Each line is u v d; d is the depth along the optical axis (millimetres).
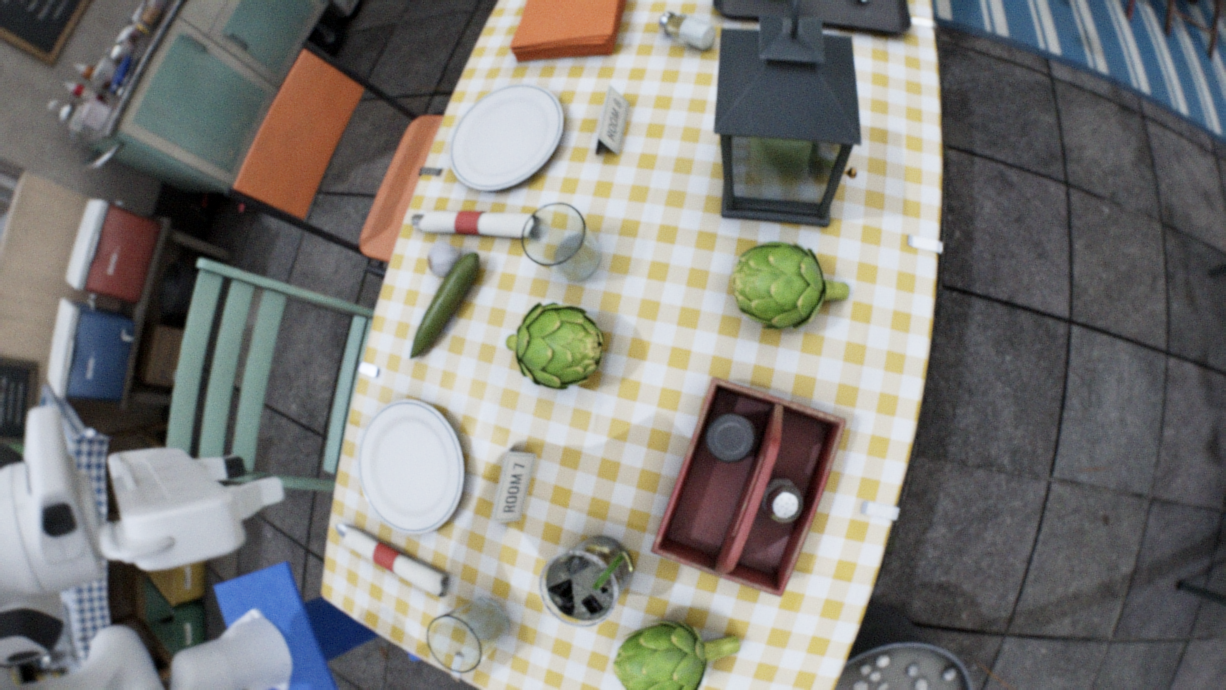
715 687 490
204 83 1336
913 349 503
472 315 647
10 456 178
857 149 557
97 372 1297
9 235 969
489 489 600
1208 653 634
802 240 557
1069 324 1047
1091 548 912
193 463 276
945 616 1011
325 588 638
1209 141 901
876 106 559
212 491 222
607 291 606
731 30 403
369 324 1048
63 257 1262
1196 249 907
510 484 562
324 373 1620
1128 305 985
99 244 1236
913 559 1069
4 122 806
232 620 766
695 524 526
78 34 994
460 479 592
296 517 1560
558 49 671
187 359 712
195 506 201
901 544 1086
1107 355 991
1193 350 880
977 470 1064
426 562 605
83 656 923
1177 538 802
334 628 850
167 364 1716
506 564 578
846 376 520
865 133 557
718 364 558
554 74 688
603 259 614
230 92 1467
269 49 1565
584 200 635
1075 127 1099
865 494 492
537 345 511
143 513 177
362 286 1641
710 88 621
